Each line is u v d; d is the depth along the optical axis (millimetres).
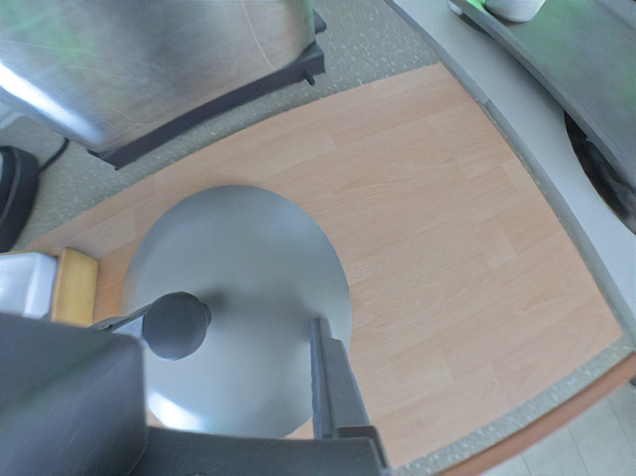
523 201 136
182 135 183
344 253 139
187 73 125
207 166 167
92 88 104
